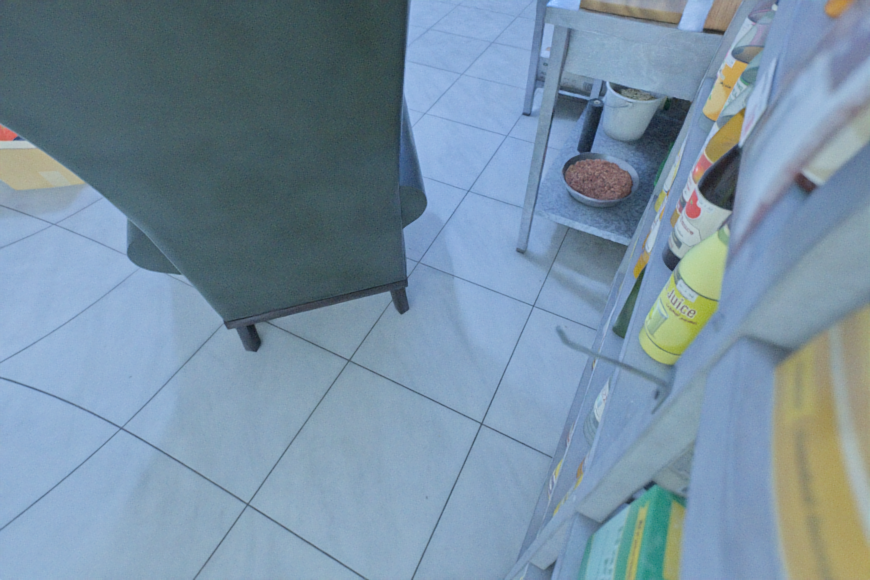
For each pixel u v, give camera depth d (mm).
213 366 1390
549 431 1260
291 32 651
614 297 1372
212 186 847
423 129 2219
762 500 144
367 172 936
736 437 157
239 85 696
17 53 608
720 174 496
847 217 137
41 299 1558
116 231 1766
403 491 1161
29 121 673
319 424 1274
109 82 644
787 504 136
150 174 785
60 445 1251
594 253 1689
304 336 1459
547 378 1362
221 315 1241
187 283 1600
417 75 2563
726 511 143
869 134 203
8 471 1226
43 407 1319
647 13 982
